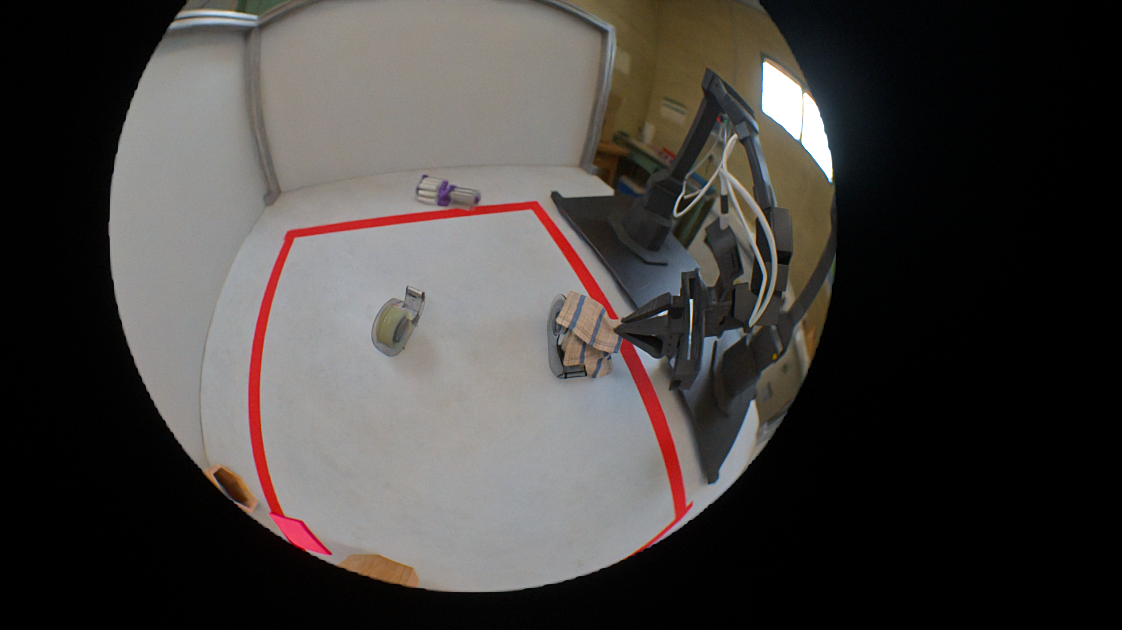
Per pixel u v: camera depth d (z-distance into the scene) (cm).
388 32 35.9
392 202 50.9
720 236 7.8
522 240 43.5
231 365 11.3
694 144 21.5
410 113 54.0
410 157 62.7
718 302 8.2
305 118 42.9
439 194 49.7
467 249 40.6
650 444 9.2
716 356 13.7
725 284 7.2
